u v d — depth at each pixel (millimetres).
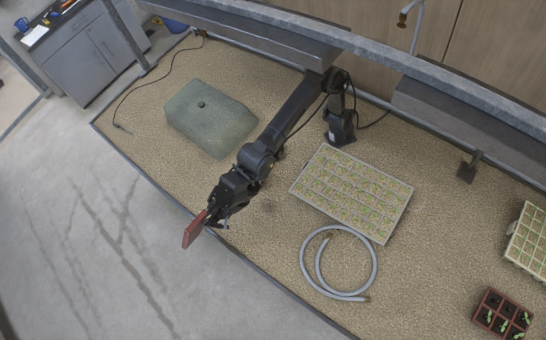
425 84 467
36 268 1874
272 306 1550
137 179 2122
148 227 1911
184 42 1568
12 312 1713
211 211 841
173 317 1590
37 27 2065
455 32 725
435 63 487
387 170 1004
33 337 1603
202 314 1580
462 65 789
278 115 696
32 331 1626
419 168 986
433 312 752
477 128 409
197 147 1185
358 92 1108
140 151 1228
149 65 1465
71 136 2498
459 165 962
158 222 1919
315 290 850
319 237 931
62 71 2235
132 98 1409
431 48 822
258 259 927
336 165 993
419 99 453
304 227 955
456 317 729
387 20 852
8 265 1921
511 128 398
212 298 1620
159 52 2868
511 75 692
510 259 733
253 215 1005
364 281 838
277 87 1277
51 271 1846
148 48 2910
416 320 751
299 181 984
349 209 908
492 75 738
